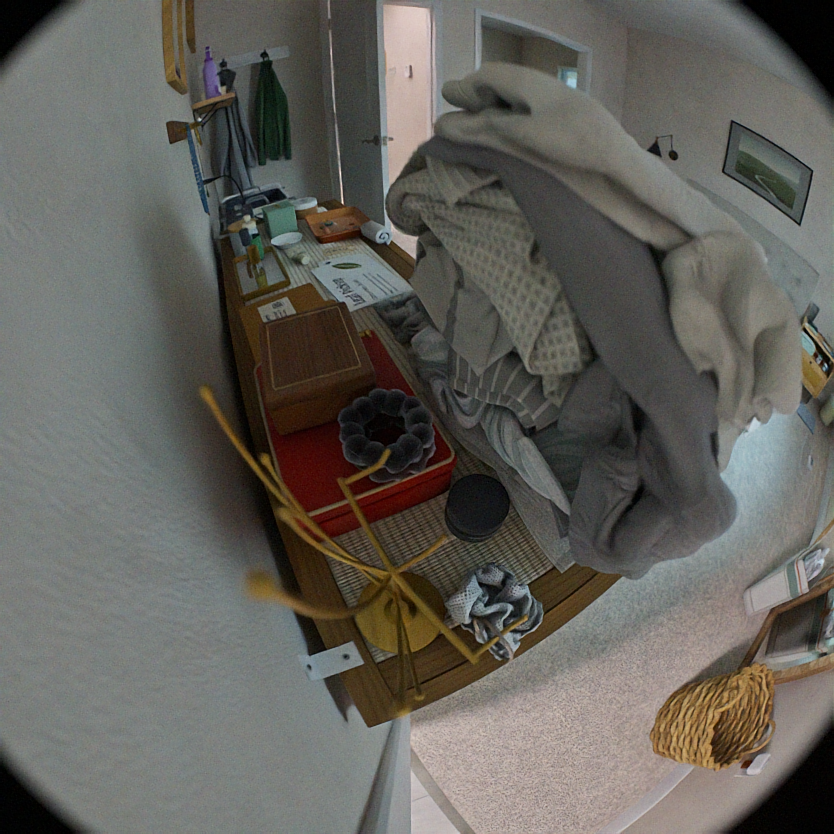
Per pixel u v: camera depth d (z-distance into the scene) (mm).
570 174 156
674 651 769
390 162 3213
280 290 725
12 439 57
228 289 749
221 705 106
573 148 125
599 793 462
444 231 269
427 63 1671
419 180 256
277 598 59
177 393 262
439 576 358
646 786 411
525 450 295
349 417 335
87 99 85
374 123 1376
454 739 708
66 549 69
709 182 1899
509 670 847
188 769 54
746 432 1133
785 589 566
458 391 421
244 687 139
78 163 101
